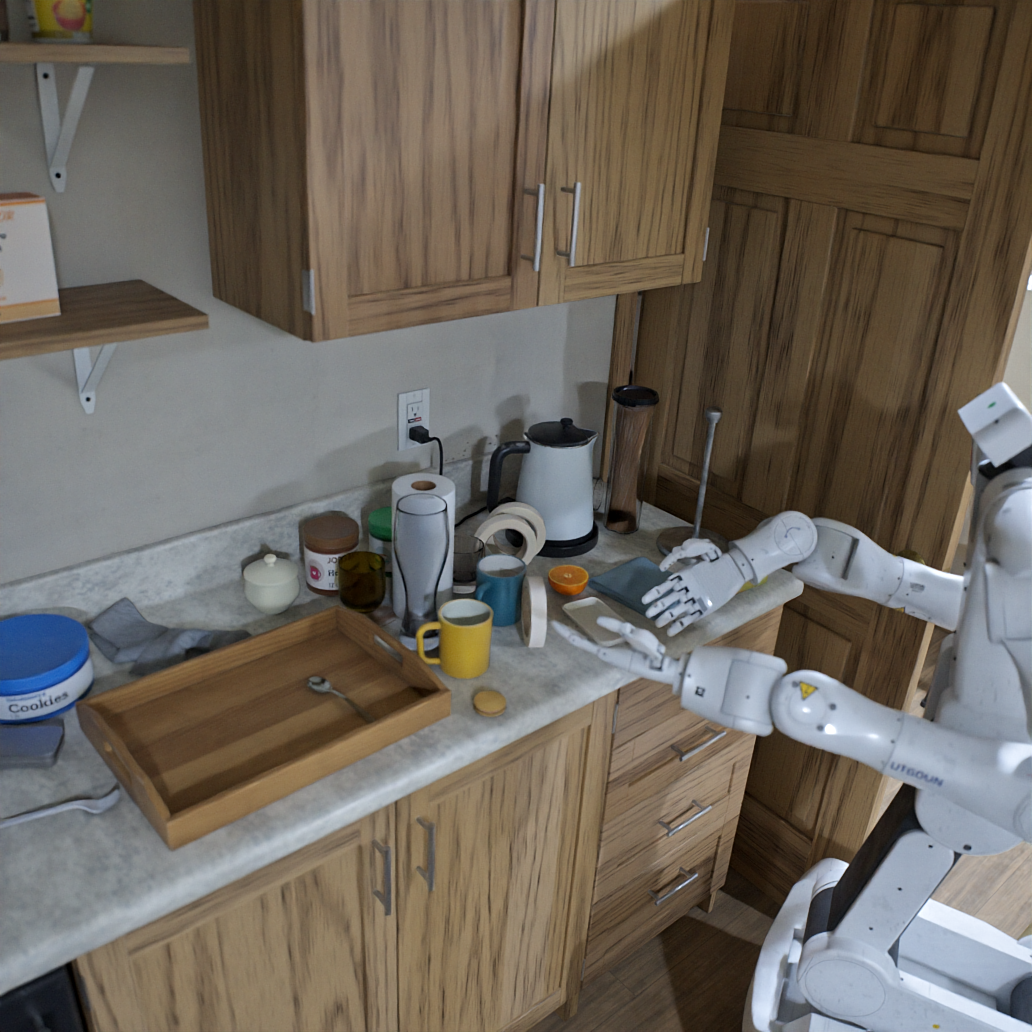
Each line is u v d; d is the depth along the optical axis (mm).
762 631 1808
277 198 1248
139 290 1337
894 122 1562
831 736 1131
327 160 1190
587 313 2034
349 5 1140
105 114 1285
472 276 1415
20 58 991
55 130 1247
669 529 1909
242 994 1252
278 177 1233
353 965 1384
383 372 1748
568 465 1750
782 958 1711
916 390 1658
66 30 1049
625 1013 1953
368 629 1459
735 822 2059
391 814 1303
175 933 1125
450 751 1299
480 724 1351
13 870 1066
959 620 1315
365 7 1153
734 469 2022
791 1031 1553
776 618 1826
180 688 1373
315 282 1243
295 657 1459
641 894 1909
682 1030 1922
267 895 1214
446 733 1330
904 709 1829
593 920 1802
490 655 1507
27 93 1213
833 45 1609
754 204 1830
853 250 1680
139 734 1278
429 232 1337
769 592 1728
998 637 1023
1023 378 2945
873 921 1487
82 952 1006
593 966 1876
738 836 2272
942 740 1117
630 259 1618
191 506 1595
